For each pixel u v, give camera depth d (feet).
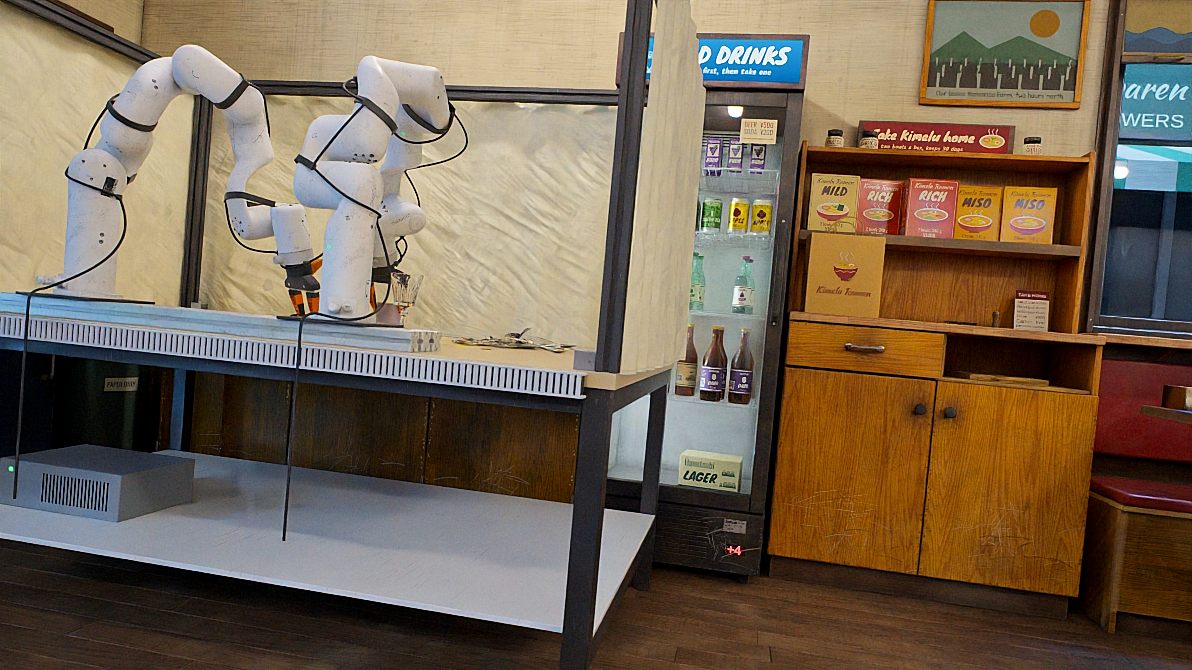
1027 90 9.237
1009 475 8.033
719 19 9.955
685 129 6.035
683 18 5.426
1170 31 8.892
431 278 8.545
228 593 6.792
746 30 9.890
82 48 7.391
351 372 4.663
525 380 4.464
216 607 6.469
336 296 4.937
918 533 8.208
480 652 6.054
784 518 8.474
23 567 6.978
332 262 4.940
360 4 10.915
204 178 8.912
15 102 6.800
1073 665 6.850
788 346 8.454
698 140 7.565
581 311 8.166
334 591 5.015
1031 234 8.835
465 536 6.447
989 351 9.296
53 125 7.223
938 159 8.962
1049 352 9.132
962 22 9.372
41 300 5.264
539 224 8.243
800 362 8.430
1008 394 8.029
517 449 8.611
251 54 11.250
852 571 8.459
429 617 6.654
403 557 5.764
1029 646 7.216
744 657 6.400
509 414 8.627
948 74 9.406
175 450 8.837
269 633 6.061
